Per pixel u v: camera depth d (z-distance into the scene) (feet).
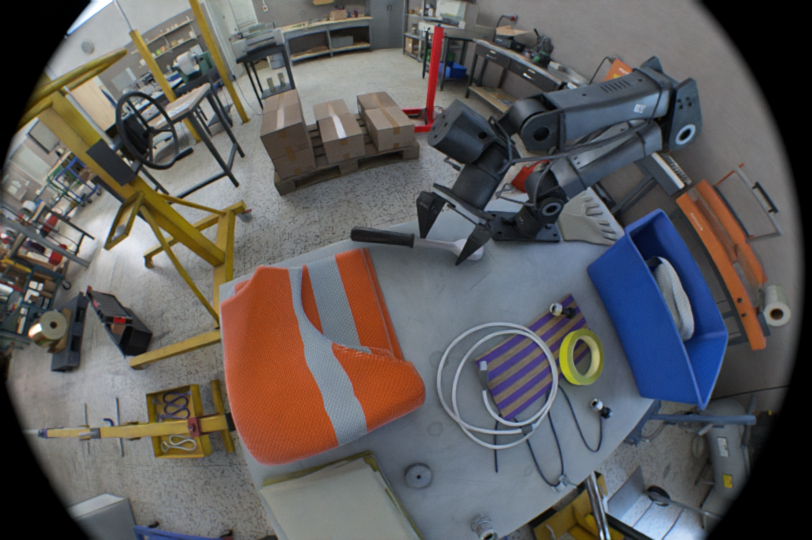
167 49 6.143
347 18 9.712
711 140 1.659
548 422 0.918
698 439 2.011
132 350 2.809
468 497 0.762
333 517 0.657
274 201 4.992
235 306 1.030
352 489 0.732
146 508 1.520
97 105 5.821
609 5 1.961
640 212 4.349
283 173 4.540
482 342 1.114
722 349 0.553
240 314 1.015
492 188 0.954
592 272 1.255
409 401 0.852
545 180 1.031
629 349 1.004
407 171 5.438
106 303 2.492
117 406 2.422
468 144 0.796
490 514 0.705
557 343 1.100
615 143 0.670
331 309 1.158
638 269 0.866
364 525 0.644
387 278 1.275
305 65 10.808
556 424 0.908
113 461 1.765
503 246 1.388
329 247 1.354
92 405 2.201
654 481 1.931
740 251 1.437
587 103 0.525
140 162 1.282
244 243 4.464
